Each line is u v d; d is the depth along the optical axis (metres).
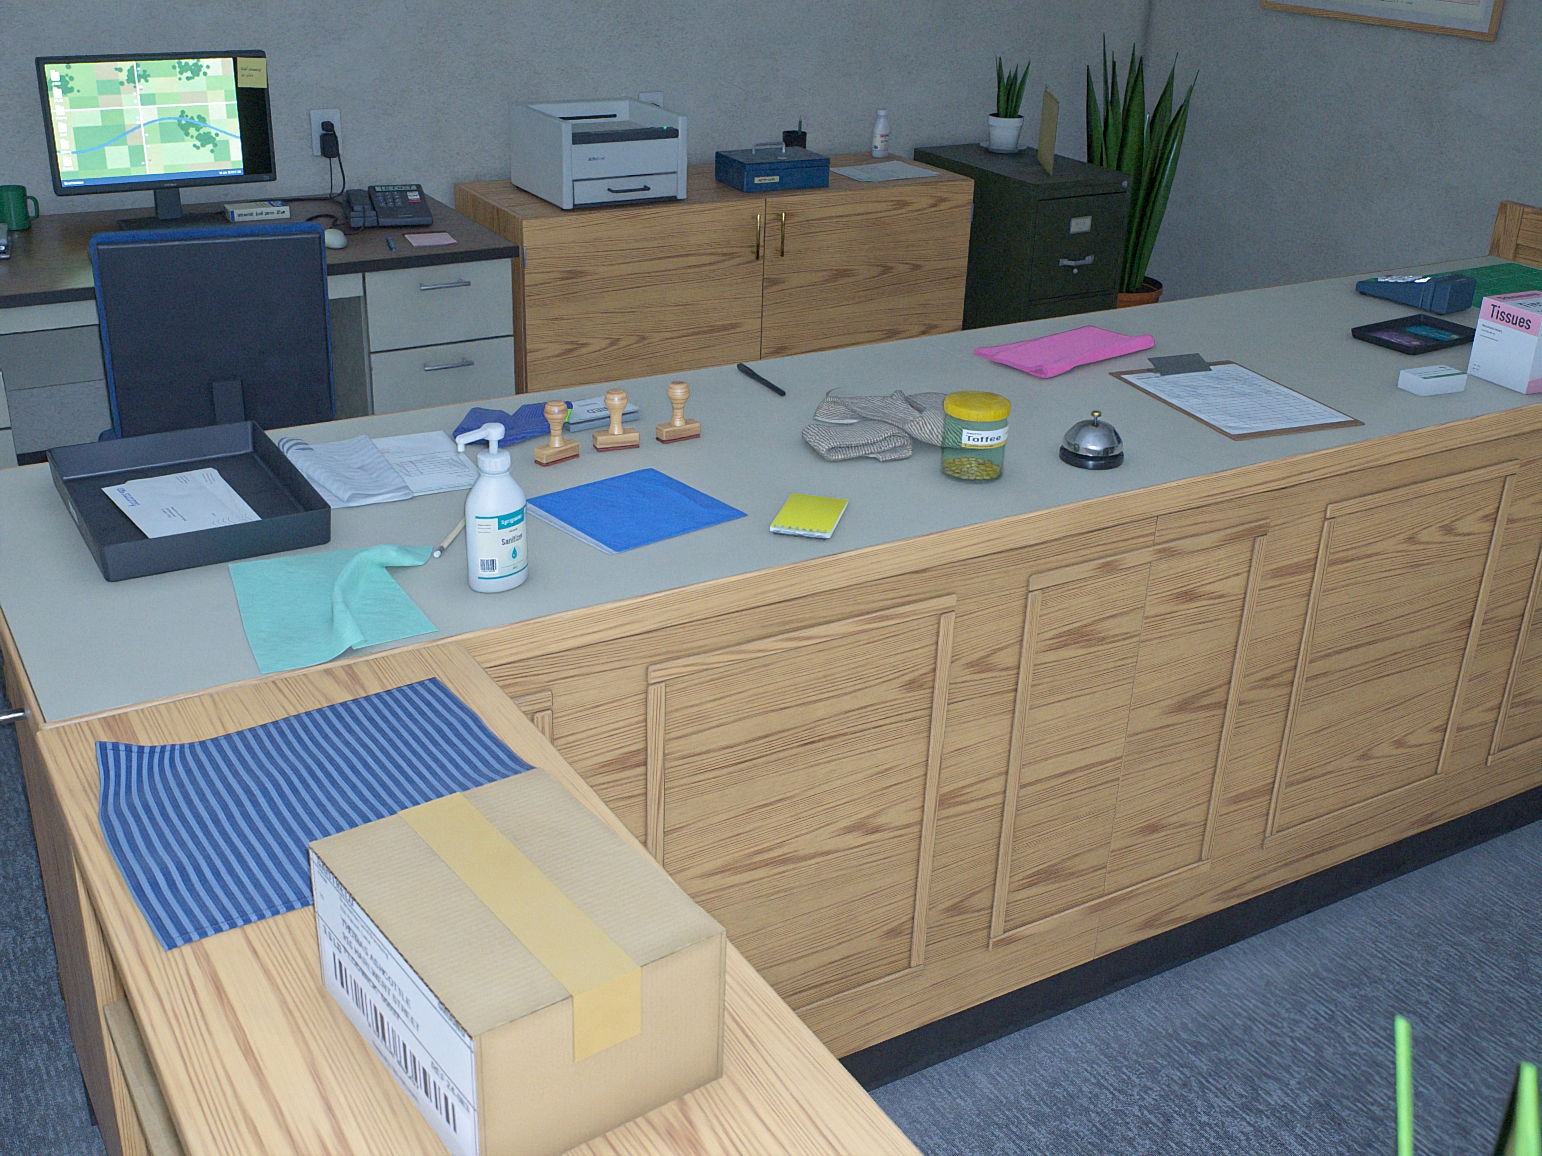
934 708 2.200
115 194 4.313
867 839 2.238
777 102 5.221
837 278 4.949
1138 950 2.687
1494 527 2.732
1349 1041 2.609
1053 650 2.288
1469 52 4.798
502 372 4.223
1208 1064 2.548
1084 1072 2.522
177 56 3.975
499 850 1.122
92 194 4.285
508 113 4.780
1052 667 2.300
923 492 2.079
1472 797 3.031
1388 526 2.581
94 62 3.886
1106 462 2.170
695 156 5.144
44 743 1.457
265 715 1.515
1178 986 2.718
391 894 1.073
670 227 4.593
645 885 1.092
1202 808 2.610
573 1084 1.015
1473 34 4.757
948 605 2.138
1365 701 2.732
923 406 2.252
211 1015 1.139
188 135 4.054
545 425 2.215
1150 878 2.609
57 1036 2.514
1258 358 2.667
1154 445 2.270
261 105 4.117
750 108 5.180
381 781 1.415
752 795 2.098
